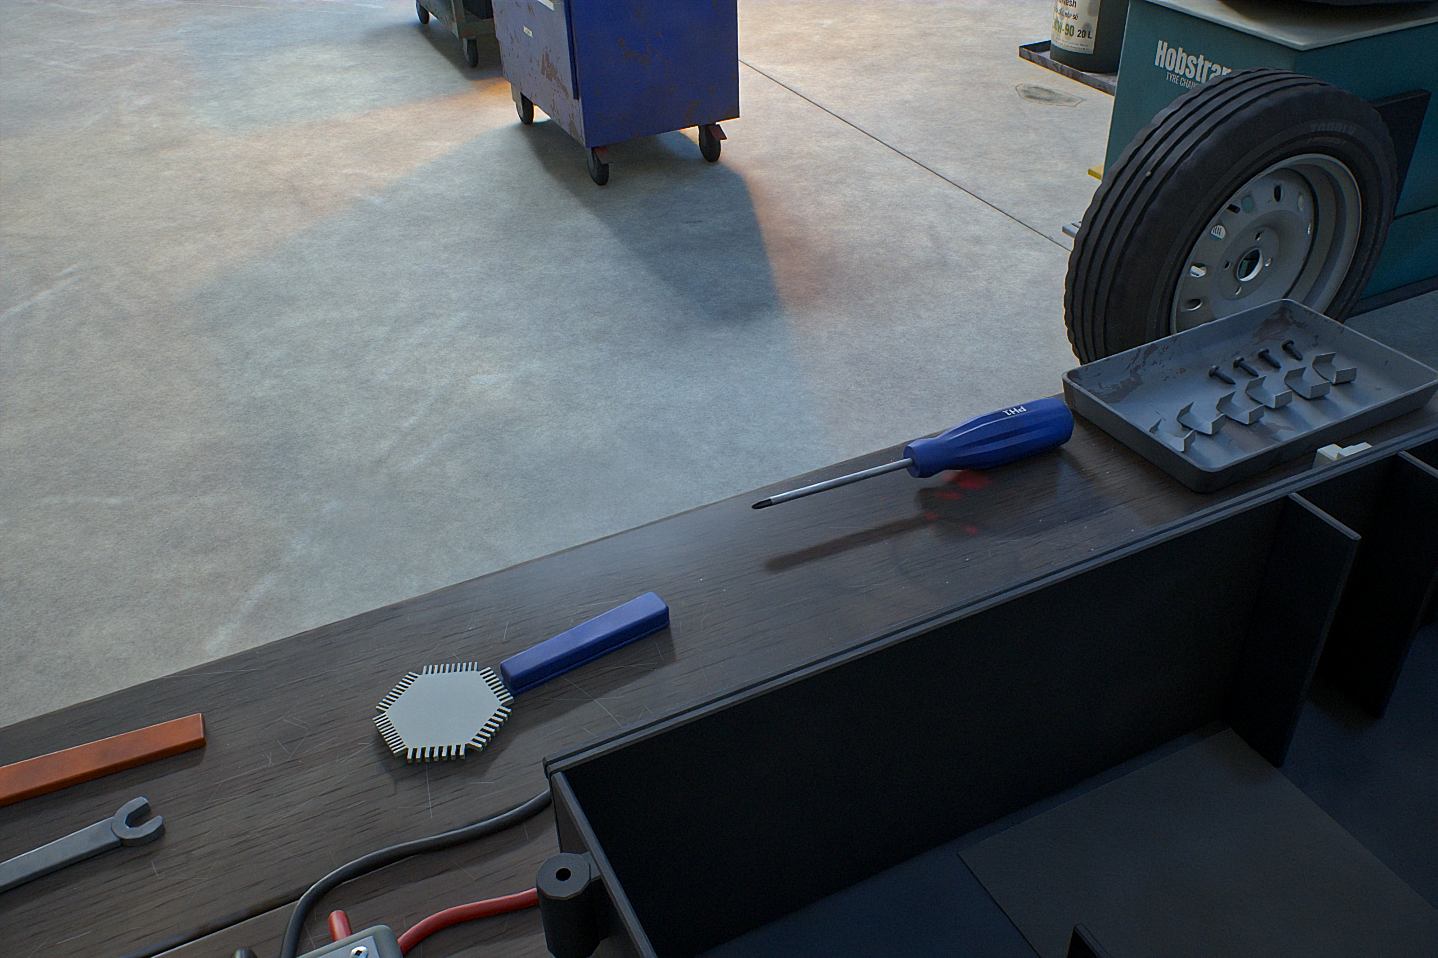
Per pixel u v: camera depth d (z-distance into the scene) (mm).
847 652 413
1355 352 803
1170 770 524
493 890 500
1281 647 502
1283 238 2151
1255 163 1953
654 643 615
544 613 636
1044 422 720
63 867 516
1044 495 705
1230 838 495
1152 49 2494
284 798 542
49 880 511
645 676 597
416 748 556
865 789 452
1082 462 730
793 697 406
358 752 563
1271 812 504
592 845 351
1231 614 504
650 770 393
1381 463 496
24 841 527
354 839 523
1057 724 488
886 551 669
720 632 620
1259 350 822
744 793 421
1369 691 543
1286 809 505
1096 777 523
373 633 627
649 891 426
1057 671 469
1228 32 2314
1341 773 521
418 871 509
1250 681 524
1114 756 522
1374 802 508
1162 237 1963
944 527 684
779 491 716
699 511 702
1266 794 512
